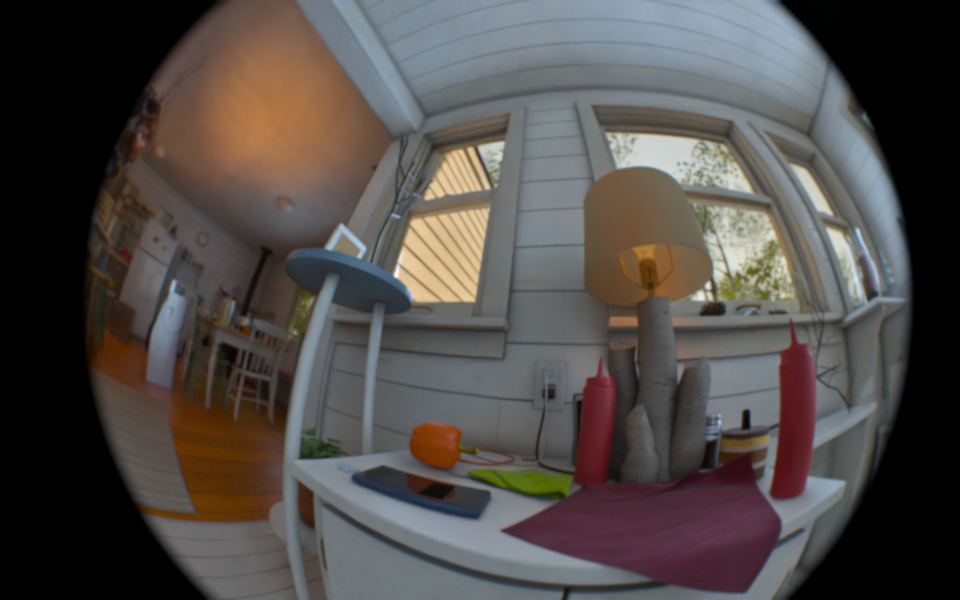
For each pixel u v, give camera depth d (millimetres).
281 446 1236
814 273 404
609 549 127
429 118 1305
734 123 687
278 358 1750
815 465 203
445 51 886
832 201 444
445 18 689
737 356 451
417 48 852
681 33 508
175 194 1523
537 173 843
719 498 160
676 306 602
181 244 1891
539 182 823
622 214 377
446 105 1237
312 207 2540
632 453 293
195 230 2151
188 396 895
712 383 457
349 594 130
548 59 902
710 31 400
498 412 587
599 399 347
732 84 622
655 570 86
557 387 567
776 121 627
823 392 279
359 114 1454
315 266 442
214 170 1549
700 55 573
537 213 773
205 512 223
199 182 1615
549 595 111
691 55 603
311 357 394
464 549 136
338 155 1836
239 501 429
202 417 854
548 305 653
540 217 764
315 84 1095
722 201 695
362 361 752
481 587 126
